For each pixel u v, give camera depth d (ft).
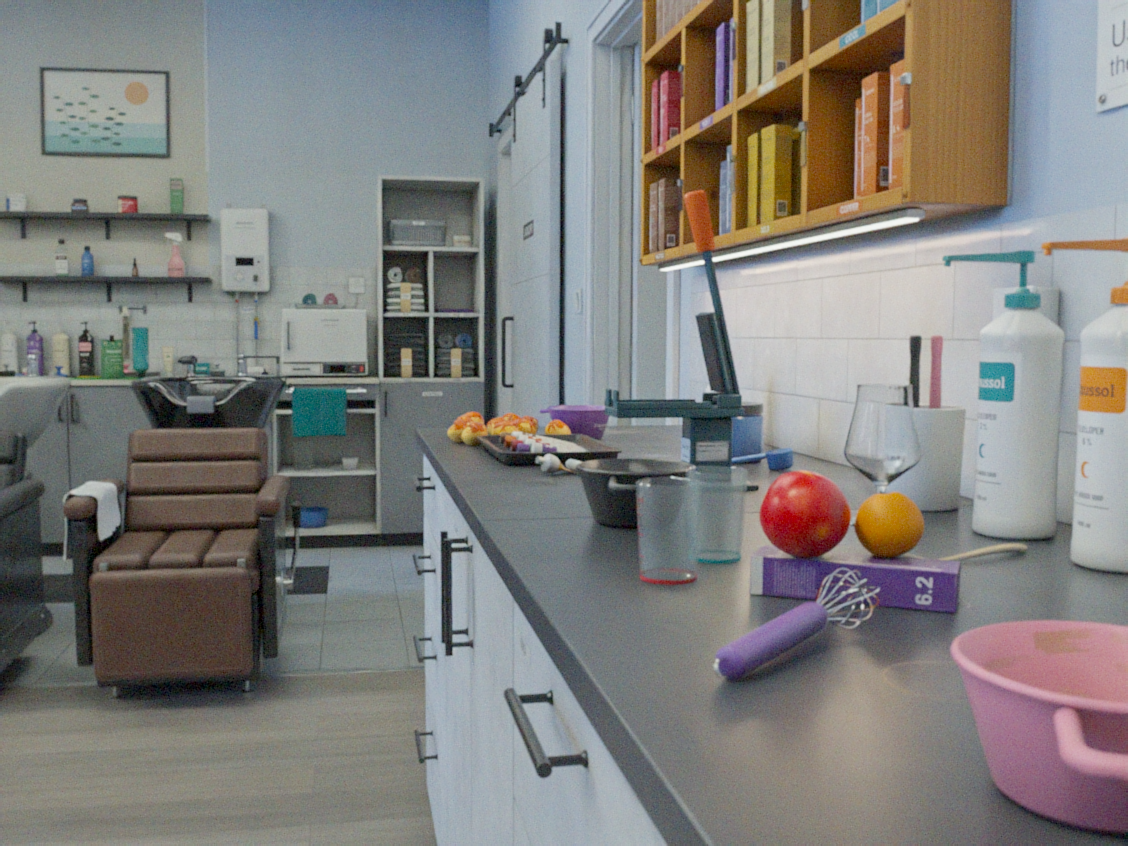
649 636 2.367
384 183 18.610
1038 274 3.927
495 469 5.326
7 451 11.681
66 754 9.255
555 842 2.770
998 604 2.647
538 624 2.654
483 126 19.570
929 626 2.447
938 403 4.151
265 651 10.797
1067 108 3.780
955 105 4.036
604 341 11.337
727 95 6.150
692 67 6.738
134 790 8.542
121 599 10.154
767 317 6.537
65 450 17.345
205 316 18.883
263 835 7.801
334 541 18.520
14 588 10.829
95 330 18.543
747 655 2.048
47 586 15.417
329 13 18.879
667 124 7.266
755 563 2.740
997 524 3.510
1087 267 3.657
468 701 4.872
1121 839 1.388
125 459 17.540
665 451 6.193
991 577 2.948
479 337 18.701
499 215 18.159
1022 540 3.490
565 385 12.881
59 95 18.091
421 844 7.695
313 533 18.297
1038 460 3.457
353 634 13.164
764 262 6.640
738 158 5.860
